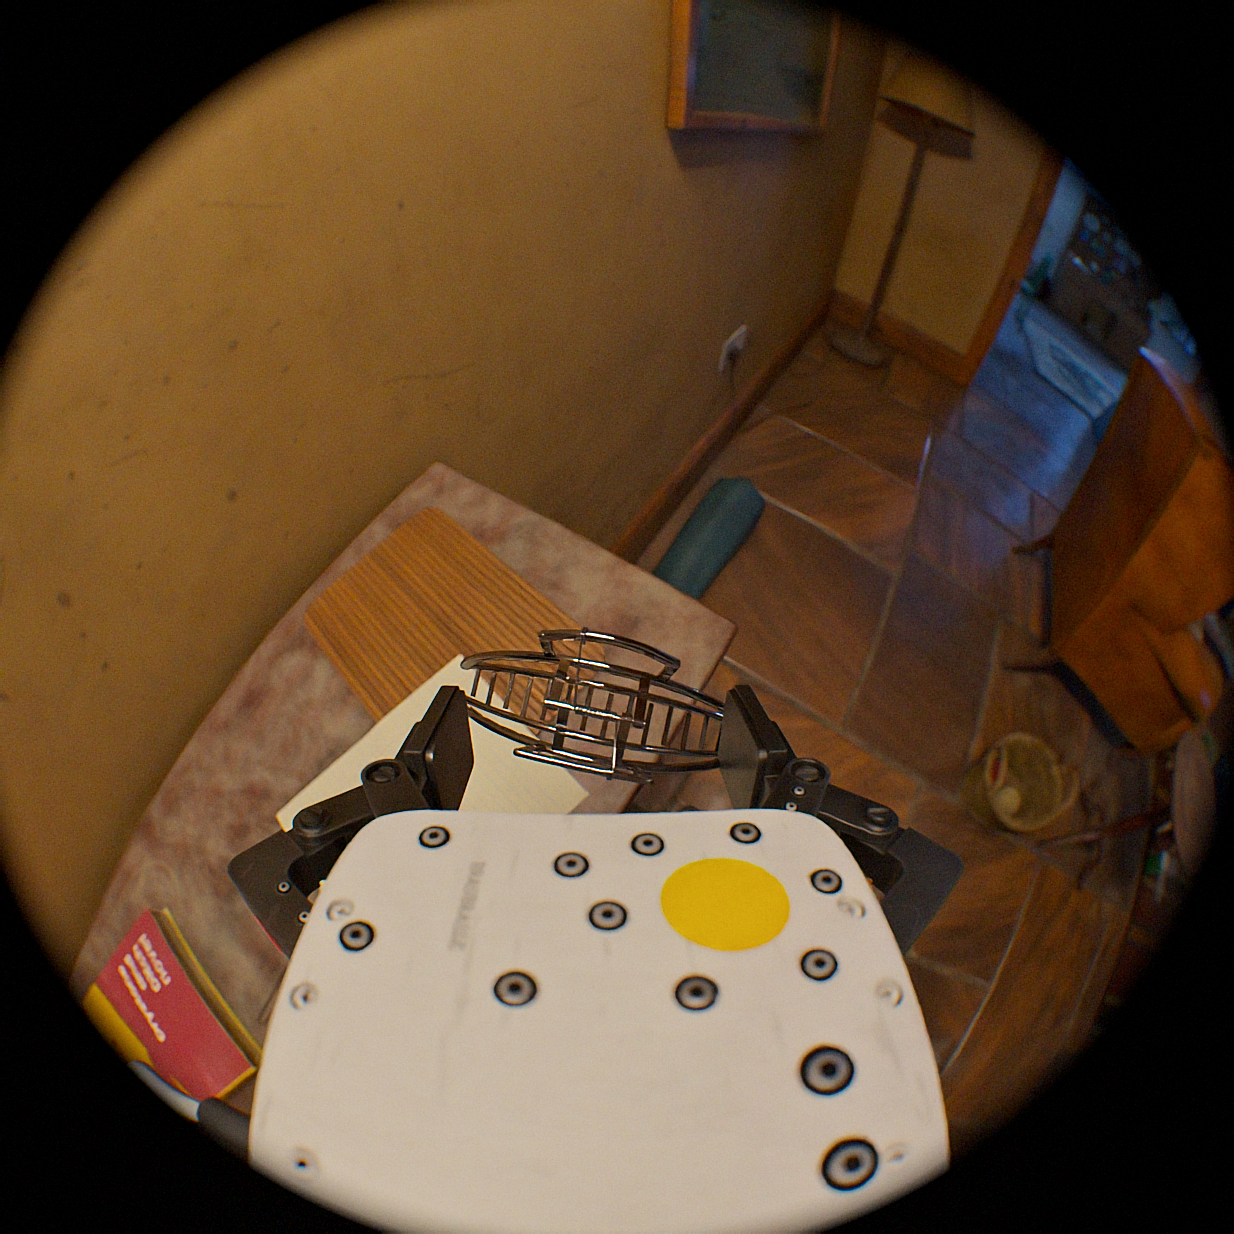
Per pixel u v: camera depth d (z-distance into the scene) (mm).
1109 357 3143
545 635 139
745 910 64
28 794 176
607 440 877
